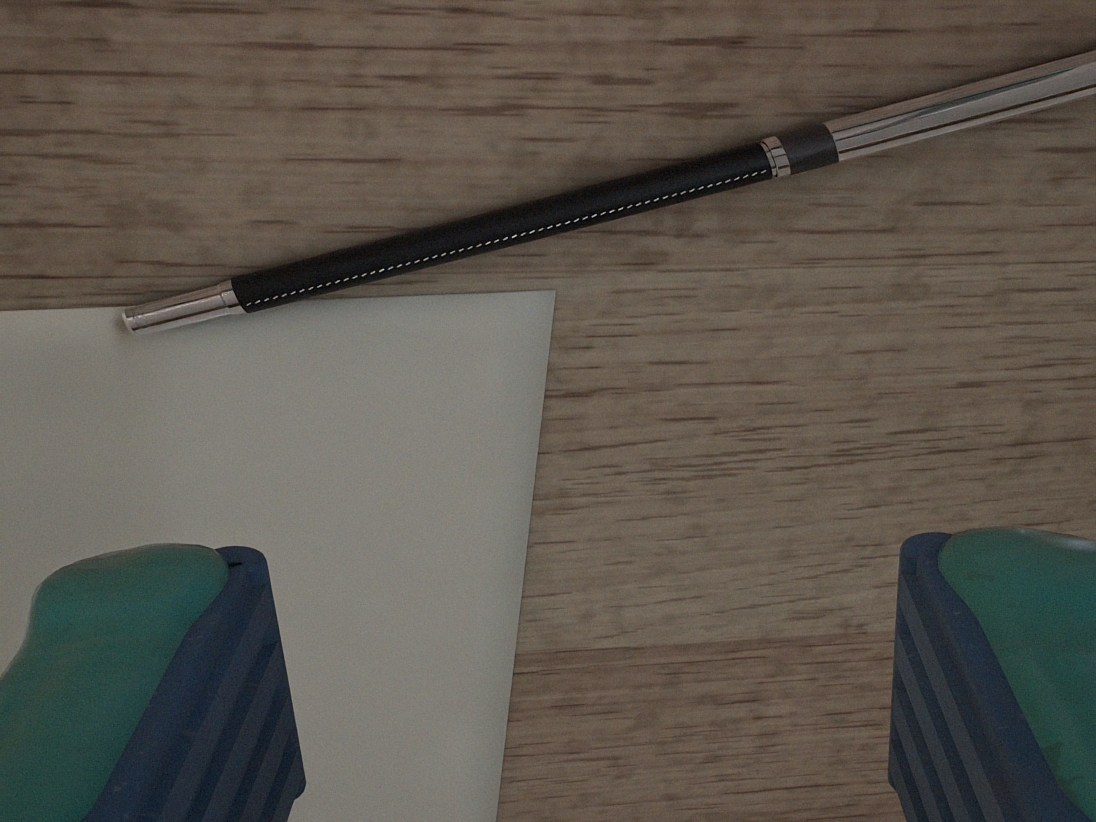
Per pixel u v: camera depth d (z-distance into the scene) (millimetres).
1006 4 217
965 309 254
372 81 208
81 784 85
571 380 250
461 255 222
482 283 234
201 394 239
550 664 297
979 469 280
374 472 255
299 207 220
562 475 264
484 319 238
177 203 216
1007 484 284
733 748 326
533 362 245
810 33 215
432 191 221
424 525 266
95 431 240
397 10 202
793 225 236
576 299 239
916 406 267
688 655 303
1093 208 244
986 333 258
